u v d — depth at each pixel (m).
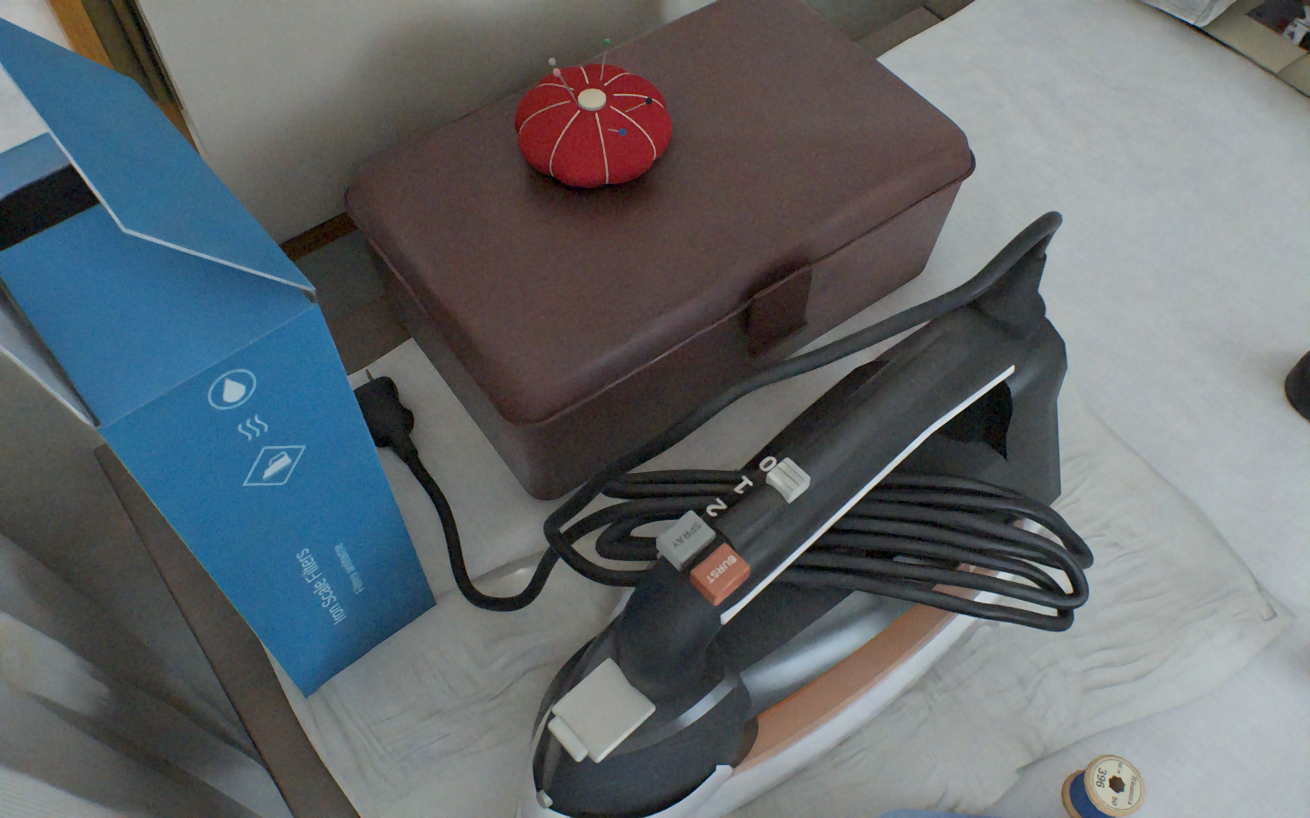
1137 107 0.731
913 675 0.479
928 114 0.566
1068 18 0.784
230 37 0.535
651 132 0.519
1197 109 0.732
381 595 0.480
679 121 0.560
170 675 0.789
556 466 0.523
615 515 0.429
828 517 0.387
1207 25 0.786
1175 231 0.669
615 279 0.500
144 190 0.302
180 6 0.508
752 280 0.512
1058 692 0.499
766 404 0.592
